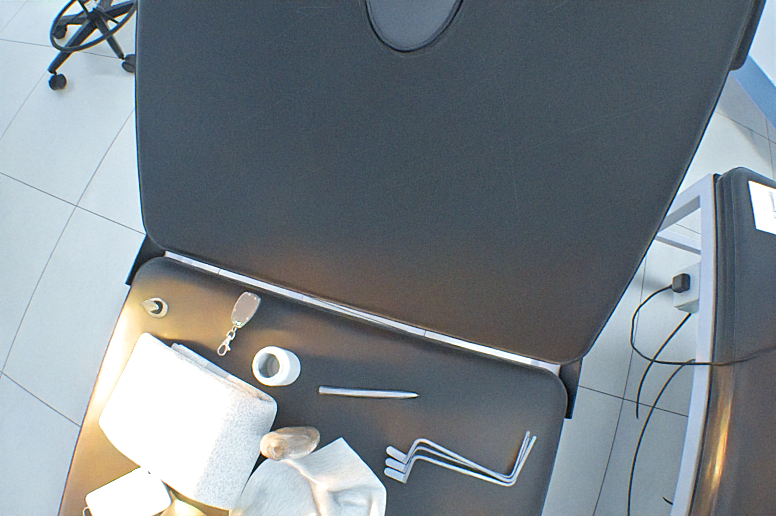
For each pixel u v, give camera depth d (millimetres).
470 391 540
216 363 541
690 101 361
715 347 626
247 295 557
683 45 337
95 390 526
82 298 1073
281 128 463
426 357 554
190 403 479
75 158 1223
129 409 474
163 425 470
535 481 503
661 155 393
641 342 1078
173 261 598
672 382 1041
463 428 525
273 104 451
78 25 1439
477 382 544
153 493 473
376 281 537
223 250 563
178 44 434
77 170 1208
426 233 492
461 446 517
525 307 512
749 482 491
